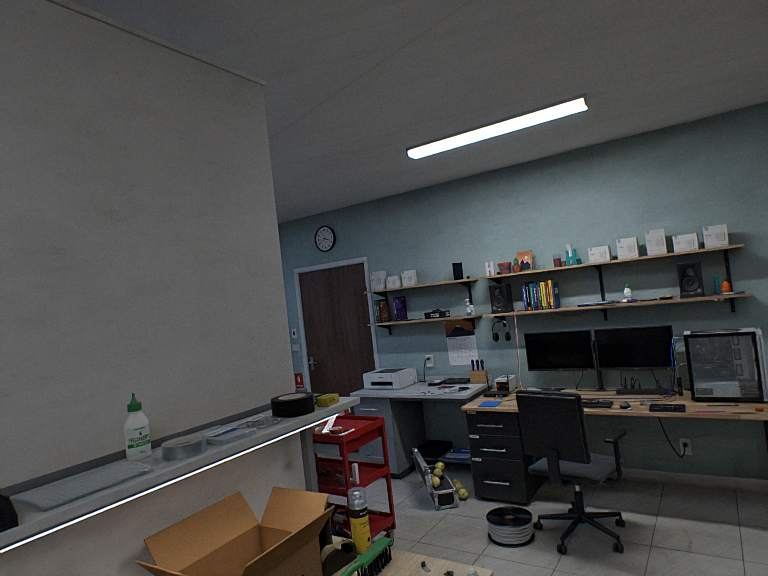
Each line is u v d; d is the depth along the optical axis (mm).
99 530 1157
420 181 4595
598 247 3851
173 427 1338
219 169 1558
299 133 2984
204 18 1740
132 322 1274
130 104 1333
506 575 2839
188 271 1427
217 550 1286
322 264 5598
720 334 3192
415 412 4826
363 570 1427
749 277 3485
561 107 2928
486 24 1989
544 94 2802
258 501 1547
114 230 1261
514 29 2052
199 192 1487
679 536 3044
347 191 4669
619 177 3911
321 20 1832
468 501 3891
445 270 4776
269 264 1692
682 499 3523
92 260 1208
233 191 1595
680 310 3723
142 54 1378
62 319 1139
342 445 2991
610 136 3807
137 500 1237
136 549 1222
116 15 1669
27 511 866
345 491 2995
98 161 1246
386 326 5096
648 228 3816
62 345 1133
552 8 1926
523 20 1990
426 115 2923
